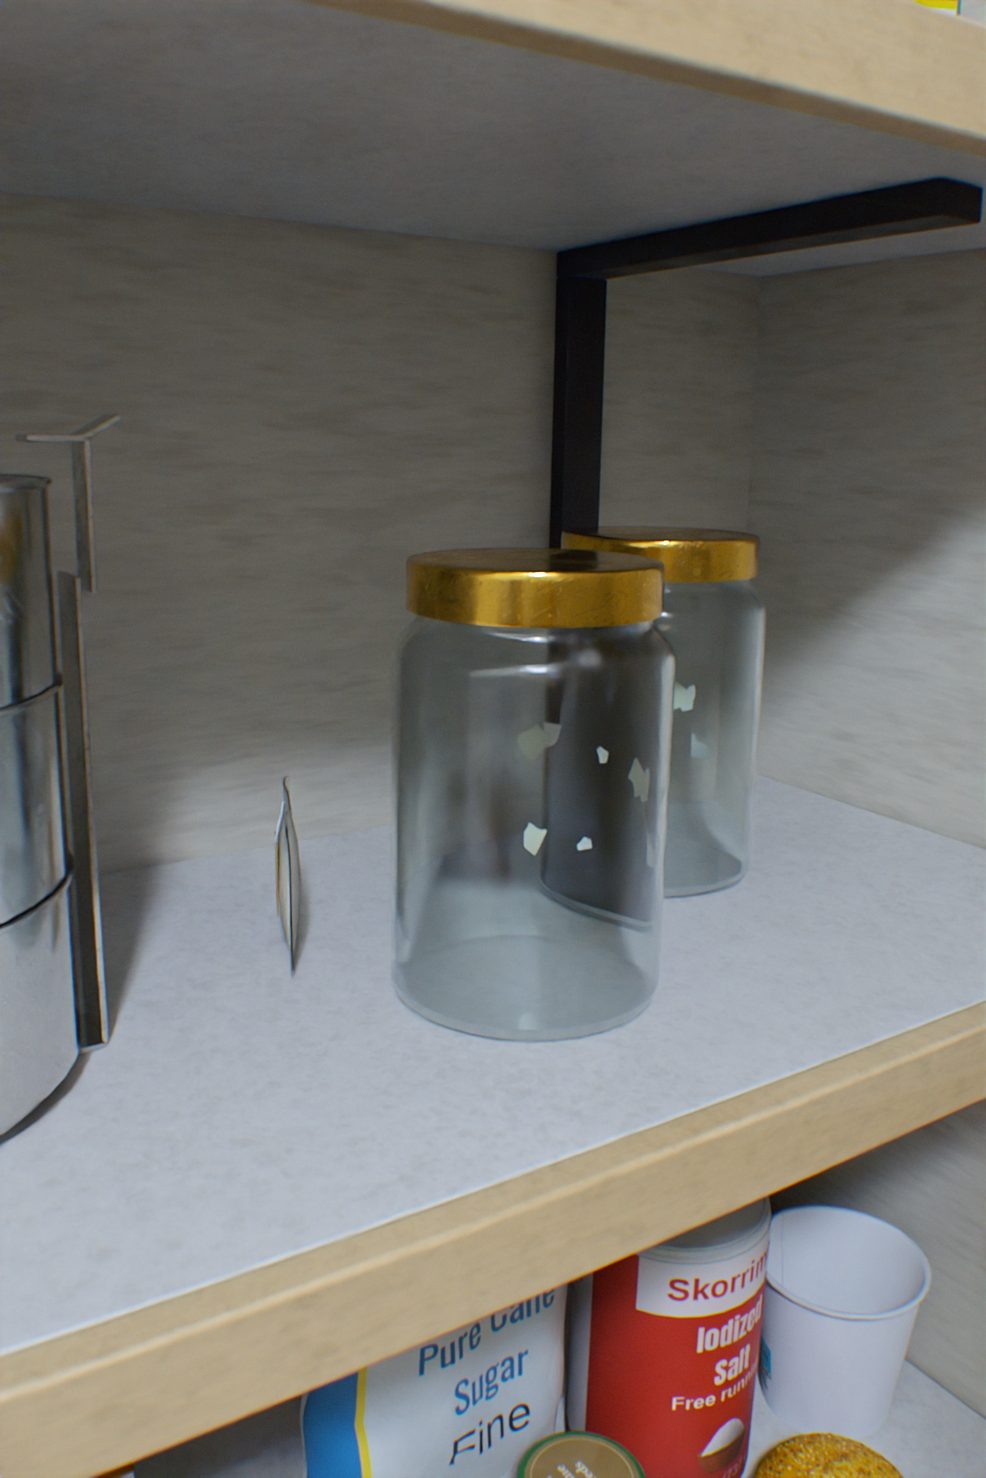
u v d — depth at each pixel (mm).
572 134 337
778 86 258
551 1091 332
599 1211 295
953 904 472
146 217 453
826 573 604
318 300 496
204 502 487
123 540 473
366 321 509
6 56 268
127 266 453
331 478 515
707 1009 382
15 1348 233
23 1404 222
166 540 482
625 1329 497
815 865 515
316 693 531
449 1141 308
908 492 557
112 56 269
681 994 392
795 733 633
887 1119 353
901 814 580
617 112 313
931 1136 582
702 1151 311
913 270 541
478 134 339
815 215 420
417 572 352
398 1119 317
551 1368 466
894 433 560
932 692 557
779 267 583
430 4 213
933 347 537
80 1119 314
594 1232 296
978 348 517
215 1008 378
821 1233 603
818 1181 650
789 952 426
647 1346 494
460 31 225
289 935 397
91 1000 357
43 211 433
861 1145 349
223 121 327
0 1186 284
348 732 543
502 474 560
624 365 585
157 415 470
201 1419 245
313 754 536
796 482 615
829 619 606
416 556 370
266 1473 532
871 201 399
